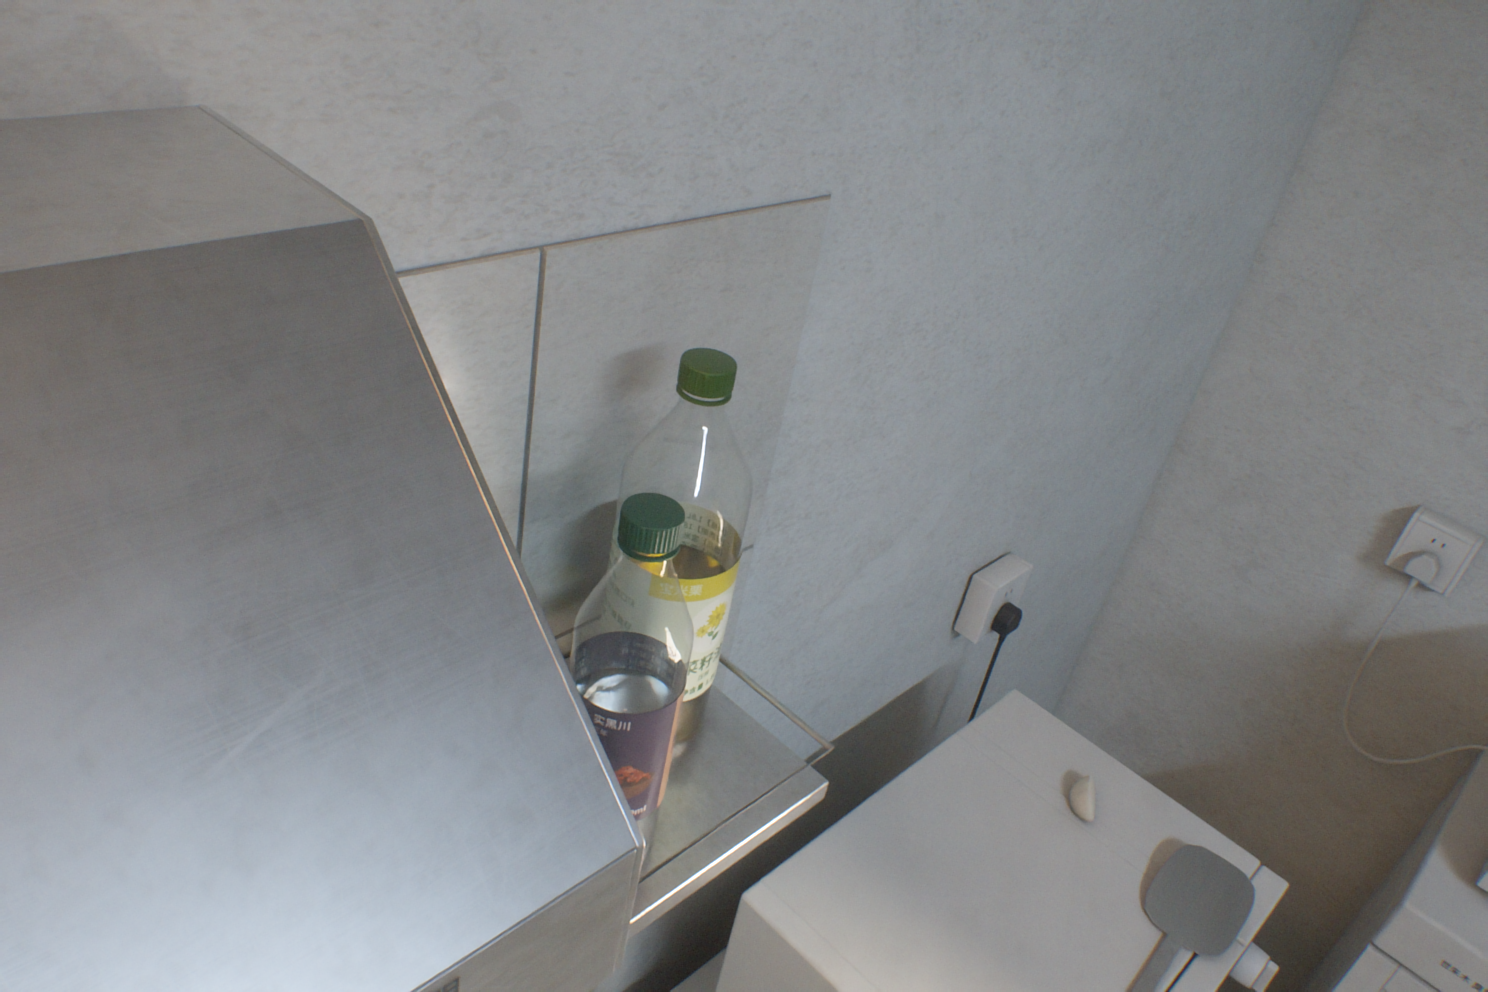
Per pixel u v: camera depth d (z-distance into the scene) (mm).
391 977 307
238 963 286
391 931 311
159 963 275
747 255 740
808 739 1242
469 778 337
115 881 275
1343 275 1467
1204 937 1006
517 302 618
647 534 556
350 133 501
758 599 996
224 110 456
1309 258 1491
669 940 1246
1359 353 1481
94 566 293
